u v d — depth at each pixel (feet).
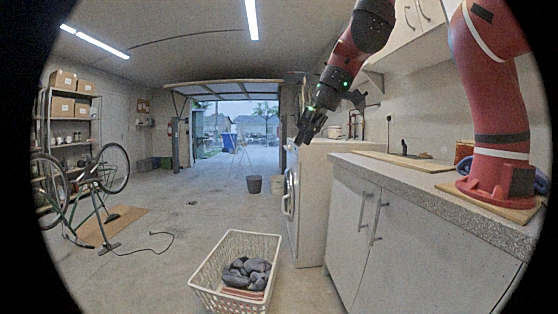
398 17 1.893
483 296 0.364
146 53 6.713
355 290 1.916
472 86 0.668
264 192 9.401
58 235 1.934
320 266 3.787
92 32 3.063
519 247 0.239
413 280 0.995
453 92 1.981
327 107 1.325
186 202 7.214
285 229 5.650
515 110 0.422
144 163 11.577
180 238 4.427
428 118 2.638
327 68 1.272
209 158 20.871
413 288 0.964
